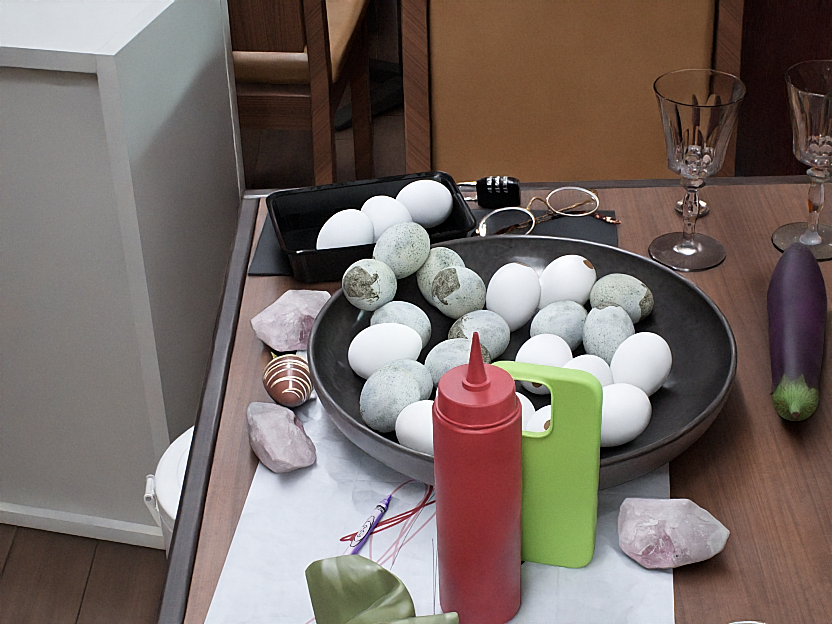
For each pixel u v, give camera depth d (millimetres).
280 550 1000
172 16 1864
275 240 1357
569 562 973
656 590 958
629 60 1839
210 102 2018
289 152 3225
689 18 1819
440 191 1335
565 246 1236
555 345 1114
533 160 1891
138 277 1880
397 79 3426
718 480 1052
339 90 2564
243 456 1089
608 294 1167
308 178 3117
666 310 1184
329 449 1094
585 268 1185
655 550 970
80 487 2132
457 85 1848
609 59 1838
